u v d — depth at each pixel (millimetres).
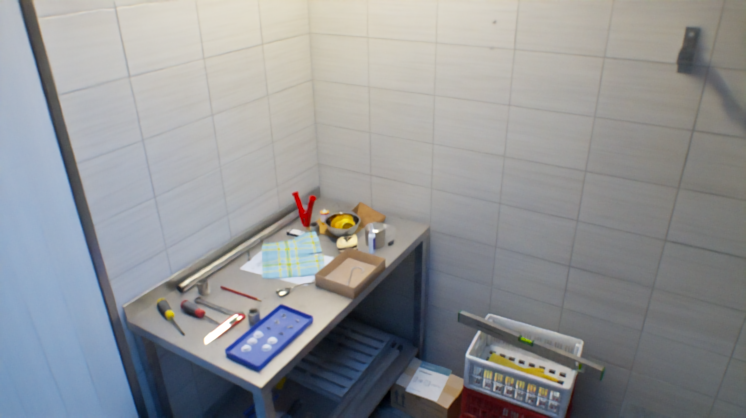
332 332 2695
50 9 1386
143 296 1828
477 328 2235
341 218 2338
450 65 2047
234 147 2081
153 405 2004
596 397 2288
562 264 2130
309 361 2504
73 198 1502
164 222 1867
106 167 1628
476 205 2228
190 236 1985
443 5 1969
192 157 1912
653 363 2088
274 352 1615
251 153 2171
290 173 2420
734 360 1916
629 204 1899
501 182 2128
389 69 2190
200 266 2031
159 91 1732
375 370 2458
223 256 2090
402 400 2472
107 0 1514
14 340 1428
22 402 1483
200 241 2034
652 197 1849
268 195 2321
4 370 1421
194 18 1787
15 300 1408
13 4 1250
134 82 1647
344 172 2529
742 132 1632
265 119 2198
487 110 2040
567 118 1896
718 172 1710
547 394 1998
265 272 2034
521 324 2268
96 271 1604
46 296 1481
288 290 1925
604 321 2129
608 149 1863
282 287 1953
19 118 1320
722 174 1706
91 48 1506
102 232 1665
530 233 2149
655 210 1860
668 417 2143
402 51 2128
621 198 1906
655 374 2102
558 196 2027
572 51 1800
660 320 2005
